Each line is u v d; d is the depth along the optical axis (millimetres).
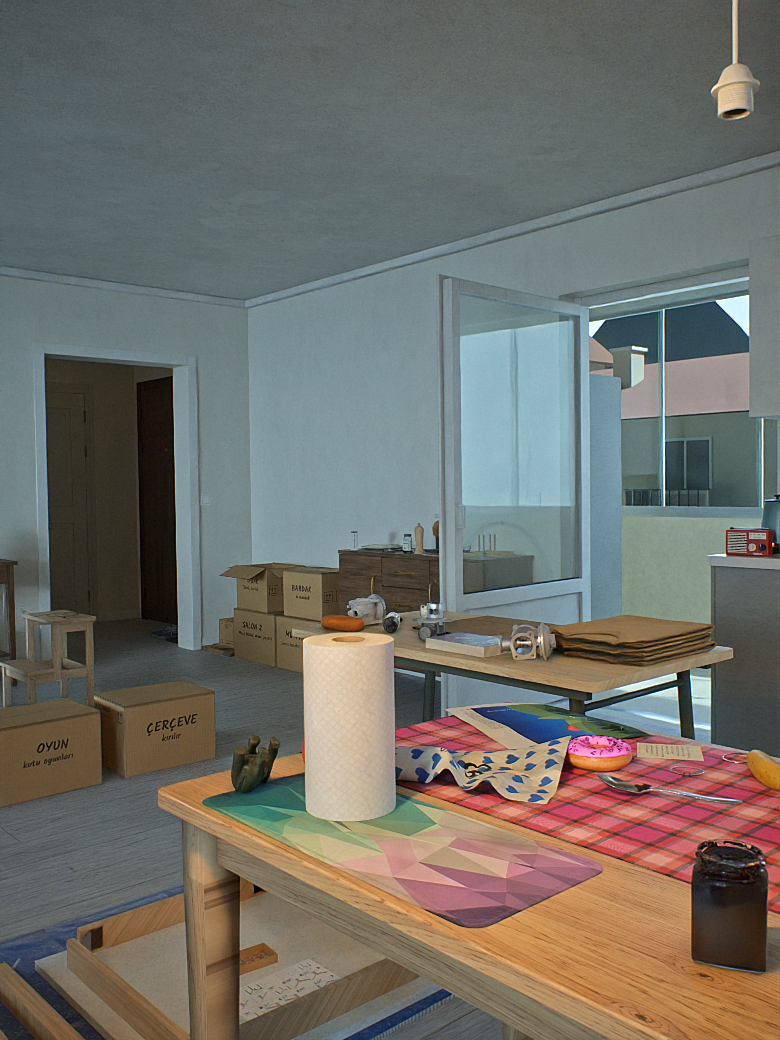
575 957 875
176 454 6990
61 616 5104
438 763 1375
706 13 2829
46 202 4614
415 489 5838
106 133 3728
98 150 3914
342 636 1315
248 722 4763
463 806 1288
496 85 3326
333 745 1234
